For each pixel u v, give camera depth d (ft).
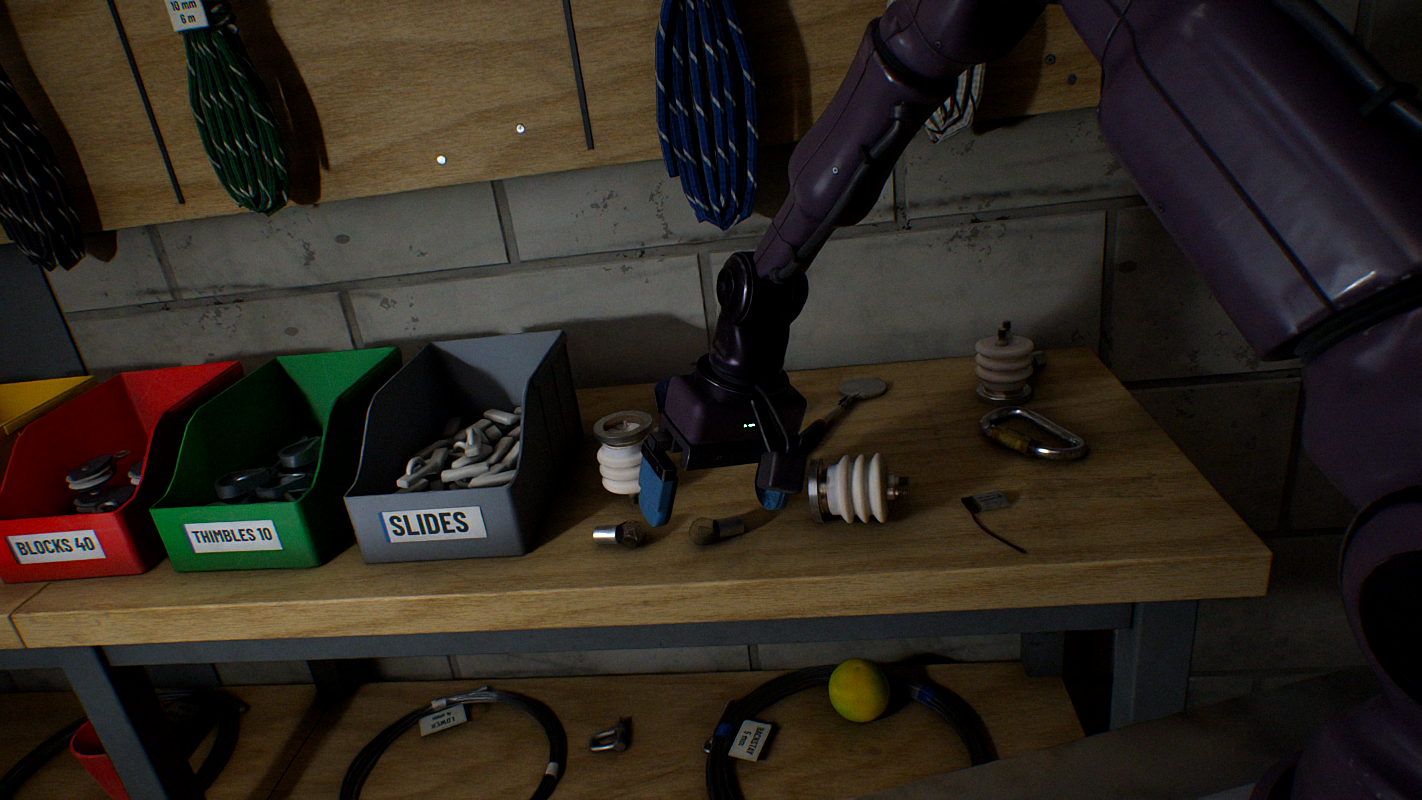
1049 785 1.899
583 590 2.259
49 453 2.902
